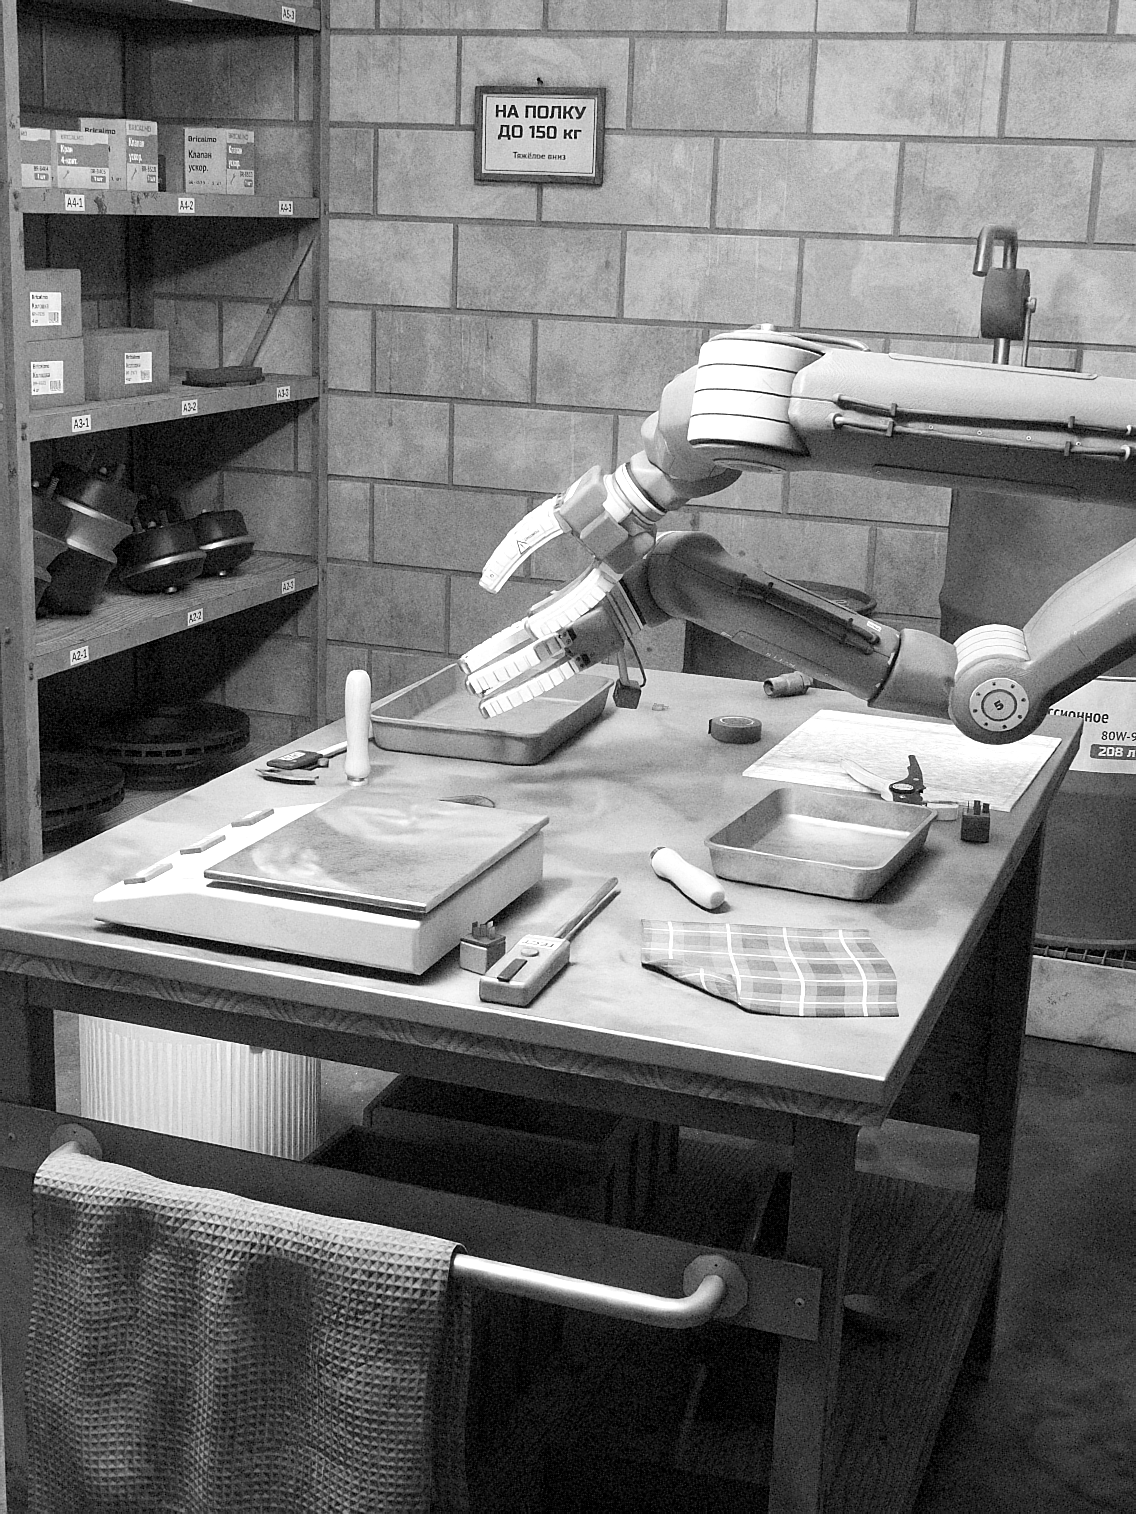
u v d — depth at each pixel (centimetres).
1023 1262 299.6
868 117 432.3
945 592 393.4
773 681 258.9
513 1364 217.8
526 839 180.9
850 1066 148.3
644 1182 258.7
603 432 468.0
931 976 166.5
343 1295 160.8
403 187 470.9
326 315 479.2
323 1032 165.3
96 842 192.7
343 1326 161.5
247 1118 263.4
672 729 242.4
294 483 497.6
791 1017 157.0
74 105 463.0
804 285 444.9
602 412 467.4
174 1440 170.8
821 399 158.4
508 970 158.1
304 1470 167.2
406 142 468.2
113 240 484.1
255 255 487.4
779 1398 158.7
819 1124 152.3
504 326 470.2
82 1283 169.1
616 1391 223.1
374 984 160.5
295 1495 168.4
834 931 175.7
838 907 182.3
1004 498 372.7
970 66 423.1
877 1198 269.1
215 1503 168.7
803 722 248.1
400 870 166.7
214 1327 164.8
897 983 164.7
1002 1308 286.7
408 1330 159.3
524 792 214.2
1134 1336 280.8
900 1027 155.8
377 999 159.3
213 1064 259.7
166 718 487.3
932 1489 245.4
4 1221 181.1
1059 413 154.3
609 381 464.7
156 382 426.9
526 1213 162.0
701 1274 157.4
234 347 494.7
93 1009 172.6
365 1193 166.7
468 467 481.2
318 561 491.1
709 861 193.8
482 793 213.3
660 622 212.6
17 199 363.2
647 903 181.5
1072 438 154.1
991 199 427.7
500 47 455.7
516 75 455.9
